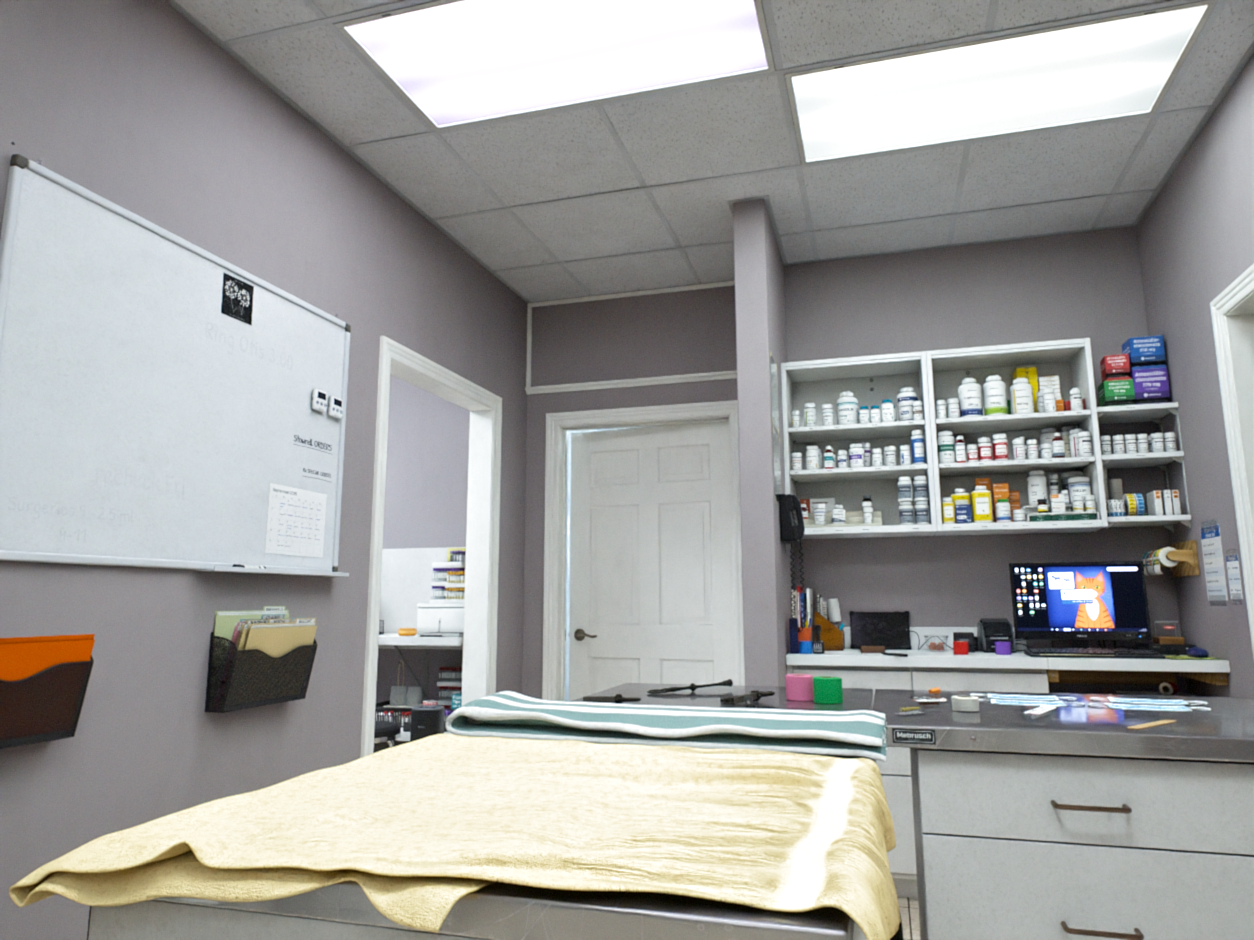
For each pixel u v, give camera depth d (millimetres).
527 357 4631
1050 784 1346
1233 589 2908
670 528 4386
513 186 3375
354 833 724
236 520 2461
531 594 4423
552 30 2455
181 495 2271
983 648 3454
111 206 2095
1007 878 1342
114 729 2053
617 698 1684
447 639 4027
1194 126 2968
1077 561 3598
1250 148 2614
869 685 3313
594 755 1027
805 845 702
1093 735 1322
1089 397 3420
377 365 3227
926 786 1396
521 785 910
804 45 2524
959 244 3932
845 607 3835
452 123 2926
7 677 1720
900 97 2790
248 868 637
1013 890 1337
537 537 4464
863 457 3661
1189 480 3268
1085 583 3421
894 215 3642
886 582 3802
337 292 3006
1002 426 3644
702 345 4374
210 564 2346
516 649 4313
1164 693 3256
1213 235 2925
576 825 742
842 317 4049
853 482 3903
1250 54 2567
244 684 2371
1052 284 3803
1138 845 1300
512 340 4459
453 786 906
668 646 4291
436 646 4510
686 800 861
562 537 4476
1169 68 2643
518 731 1278
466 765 1023
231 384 2469
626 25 2435
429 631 4329
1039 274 3825
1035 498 3485
